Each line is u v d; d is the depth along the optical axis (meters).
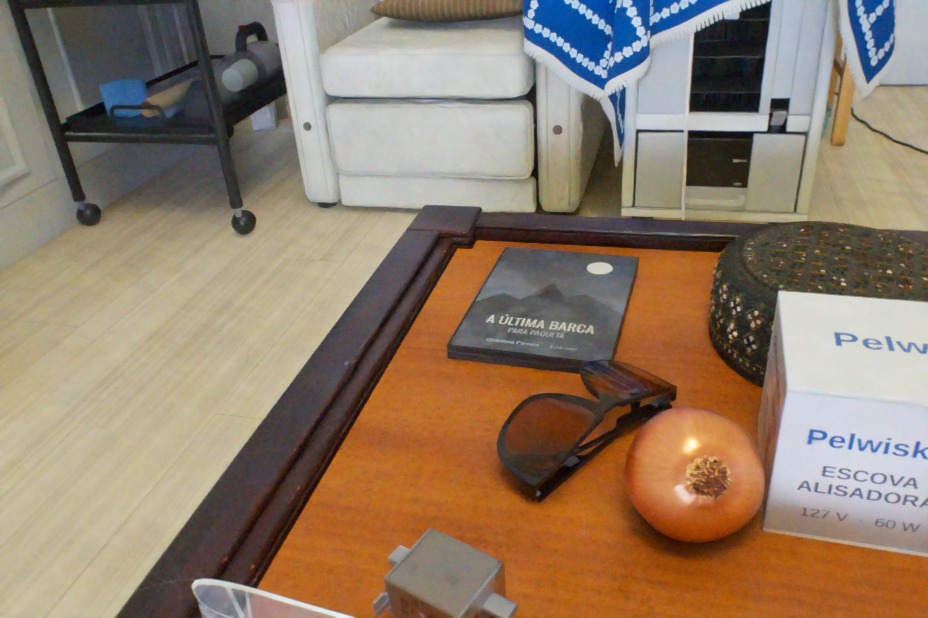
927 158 1.821
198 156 2.203
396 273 0.762
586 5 1.380
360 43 1.583
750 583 0.440
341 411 0.588
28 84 1.650
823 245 0.624
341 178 1.730
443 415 0.592
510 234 0.848
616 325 0.660
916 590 0.429
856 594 0.429
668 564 0.456
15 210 1.641
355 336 0.665
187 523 0.485
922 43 2.257
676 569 0.452
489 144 1.582
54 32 1.708
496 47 1.488
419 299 0.739
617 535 0.478
